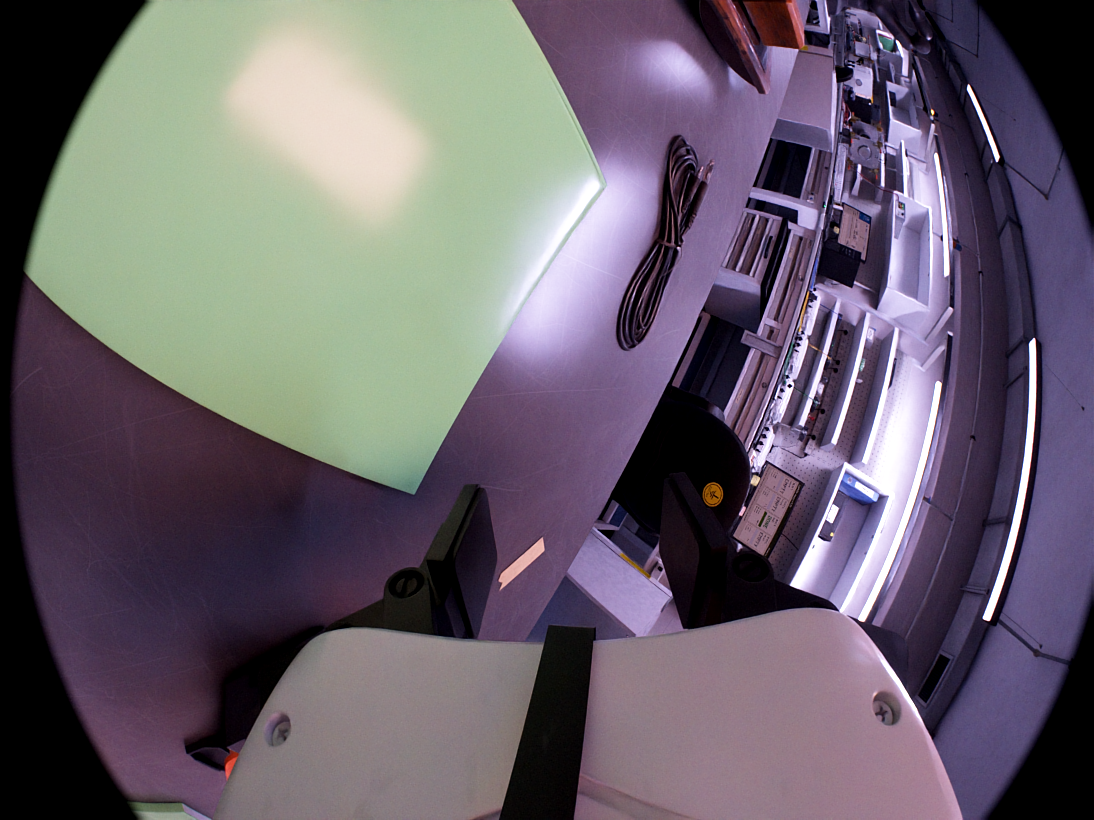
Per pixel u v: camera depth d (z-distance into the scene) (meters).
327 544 0.122
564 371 0.202
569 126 0.120
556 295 0.172
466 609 0.081
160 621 0.053
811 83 0.896
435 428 0.136
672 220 0.211
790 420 2.116
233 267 0.057
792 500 1.824
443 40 0.068
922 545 1.277
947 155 1.305
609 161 0.158
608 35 0.115
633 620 1.206
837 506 1.636
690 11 0.138
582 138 0.128
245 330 0.066
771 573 0.063
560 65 0.110
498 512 0.208
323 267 0.079
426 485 0.156
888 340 1.697
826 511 1.620
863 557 1.426
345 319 0.091
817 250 1.581
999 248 0.950
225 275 0.056
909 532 1.143
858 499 1.672
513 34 0.082
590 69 0.121
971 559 0.960
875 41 1.894
